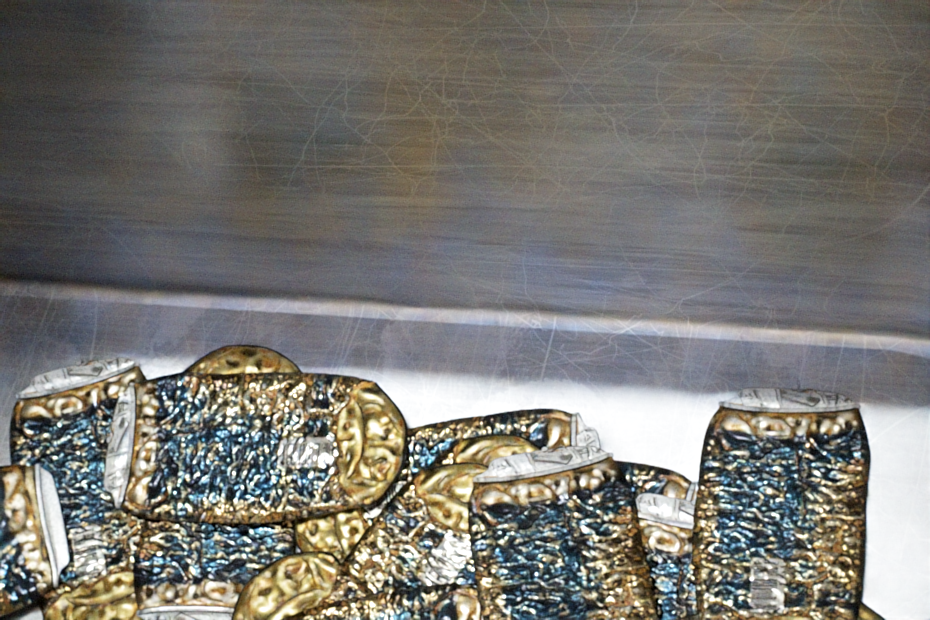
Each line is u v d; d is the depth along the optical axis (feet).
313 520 3.132
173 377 3.251
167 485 3.178
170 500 3.171
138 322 3.323
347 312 3.265
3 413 3.304
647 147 2.750
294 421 3.182
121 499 3.184
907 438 3.040
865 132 2.641
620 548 3.012
